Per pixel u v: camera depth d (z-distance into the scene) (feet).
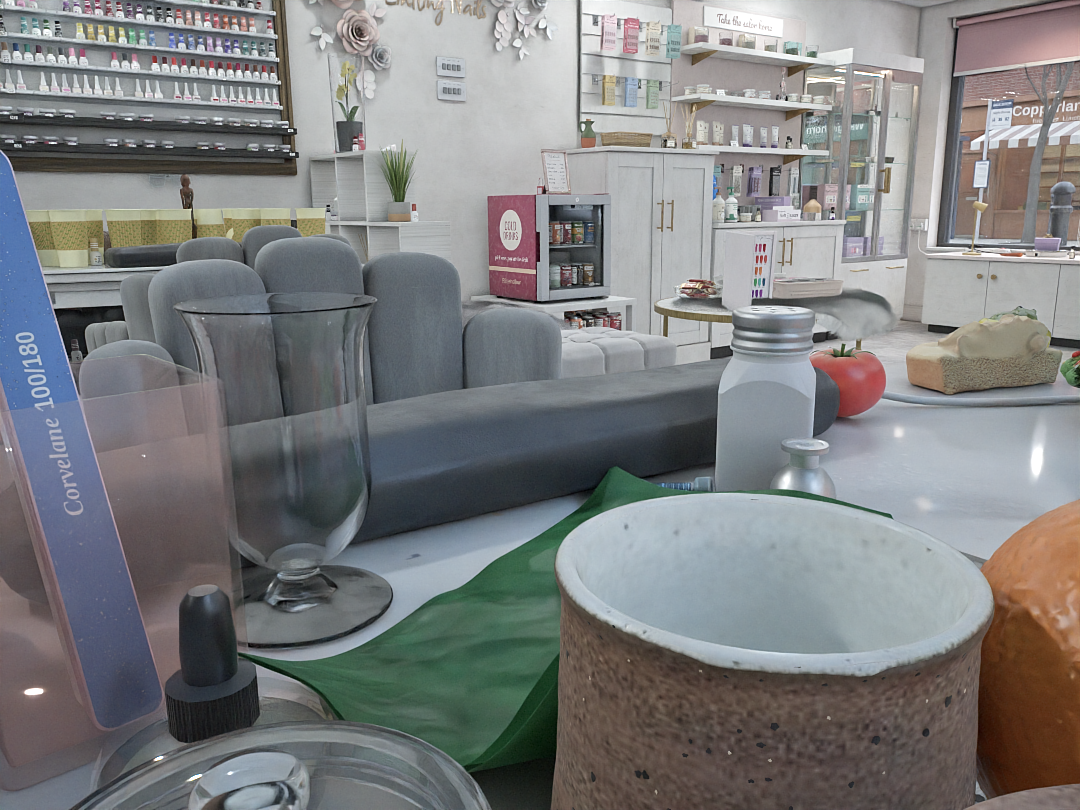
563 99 15.494
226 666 0.685
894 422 1.975
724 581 0.678
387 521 1.263
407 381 3.725
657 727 0.466
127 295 6.023
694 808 0.461
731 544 0.670
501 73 14.664
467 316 12.147
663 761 0.466
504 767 0.774
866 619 0.632
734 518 0.667
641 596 0.660
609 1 15.571
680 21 16.617
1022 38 19.776
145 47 11.295
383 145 13.639
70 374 0.856
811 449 1.290
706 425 1.580
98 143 11.306
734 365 1.420
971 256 19.321
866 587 0.627
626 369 9.764
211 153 11.822
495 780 0.757
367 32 12.948
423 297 3.723
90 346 6.908
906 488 1.519
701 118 17.368
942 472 1.607
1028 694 0.517
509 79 14.775
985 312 19.307
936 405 2.136
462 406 1.417
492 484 1.344
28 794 0.746
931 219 21.820
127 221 7.756
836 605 0.649
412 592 1.126
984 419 1.995
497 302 13.084
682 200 15.821
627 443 1.482
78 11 10.831
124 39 11.178
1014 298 18.768
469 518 1.391
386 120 13.599
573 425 1.446
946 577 0.551
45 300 0.860
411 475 1.269
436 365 3.766
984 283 19.238
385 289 3.656
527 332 3.704
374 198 11.627
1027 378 2.333
